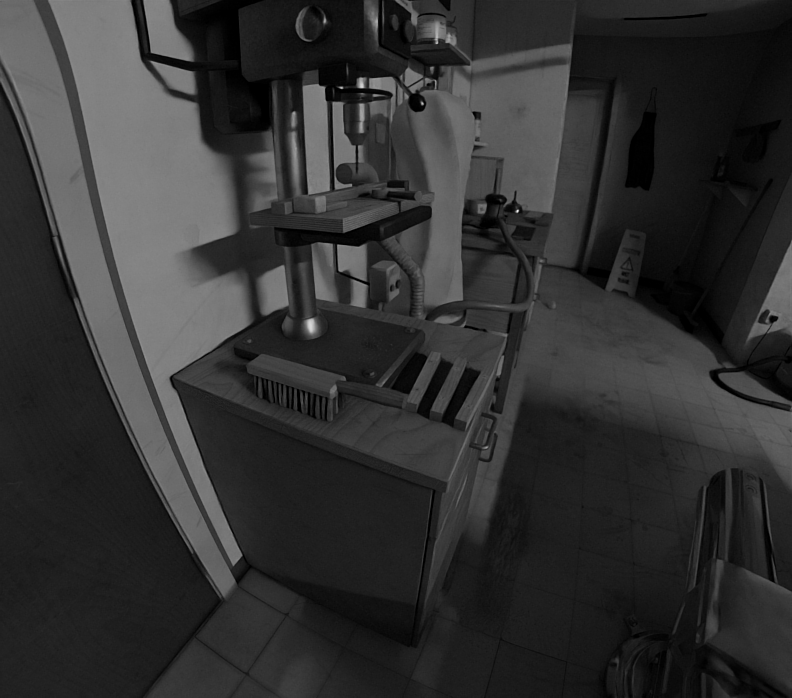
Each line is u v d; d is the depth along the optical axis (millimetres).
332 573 823
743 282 2293
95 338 543
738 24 2248
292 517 765
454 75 1818
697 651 579
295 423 594
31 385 466
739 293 2334
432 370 700
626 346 2460
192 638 898
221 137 685
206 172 679
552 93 1940
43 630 518
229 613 978
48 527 513
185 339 736
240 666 849
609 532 1220
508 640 926
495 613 998
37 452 487
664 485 1389
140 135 531
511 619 980
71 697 582
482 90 2097
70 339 514
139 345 638
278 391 629
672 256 3410
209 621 950
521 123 2100
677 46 2564
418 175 1111
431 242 1192
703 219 3114
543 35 1797
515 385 2044
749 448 1538
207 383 686
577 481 1440
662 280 3560
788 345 2027
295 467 660
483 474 1489
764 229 2079
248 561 1057
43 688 534
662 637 826
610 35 2732
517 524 1276
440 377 714
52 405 502
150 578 742
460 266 1348
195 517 838
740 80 2486
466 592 1062
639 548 1150
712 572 665
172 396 733
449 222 1191
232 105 568
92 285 519
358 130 543
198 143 641
